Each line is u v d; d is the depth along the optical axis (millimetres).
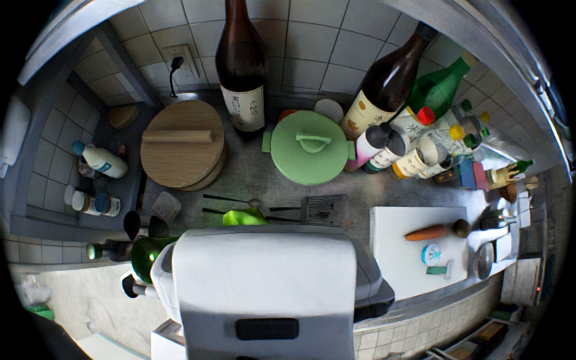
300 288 57
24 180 97
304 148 379
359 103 396
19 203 84
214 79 467
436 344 1125
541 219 803
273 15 284
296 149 397
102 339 817
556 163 372
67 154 361
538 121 84
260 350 55
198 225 471
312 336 57
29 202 193
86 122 433
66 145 350
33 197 212
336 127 418
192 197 486
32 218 116
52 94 132
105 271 1095
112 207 391
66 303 885
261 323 54
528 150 457
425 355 1096
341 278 59
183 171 381
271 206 497
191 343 53
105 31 201
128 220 369
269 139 404
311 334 57
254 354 55
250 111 414
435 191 546
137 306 1070
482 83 299
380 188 531
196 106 419
